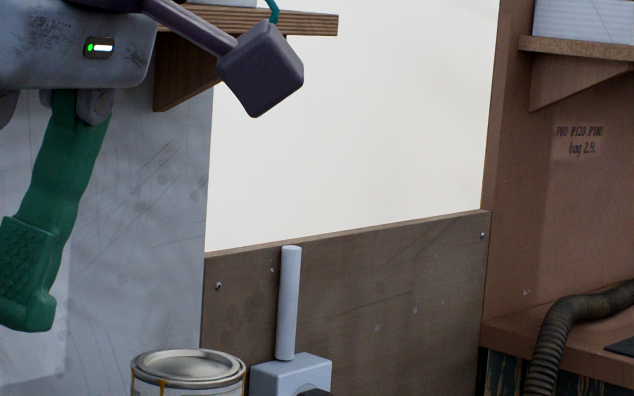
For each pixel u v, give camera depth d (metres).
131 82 0.471
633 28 1.449
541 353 1.404
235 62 0.426
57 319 1.045
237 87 0.430
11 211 0.991
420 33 2.013
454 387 1.544
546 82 1.549
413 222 1.426
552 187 1.650
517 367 1.564
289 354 1.253
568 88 1.530
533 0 1.537
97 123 0.480
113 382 1.105
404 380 1.457
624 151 1.793
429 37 2.034
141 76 0.475
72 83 0.435
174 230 1.132
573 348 1.486
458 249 1.500
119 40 0.451
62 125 0.483
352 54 1.890
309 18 0.984
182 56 1.057
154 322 1.131
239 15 0.924
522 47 1.522
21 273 0.479
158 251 1.121
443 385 1.524
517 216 1.593
